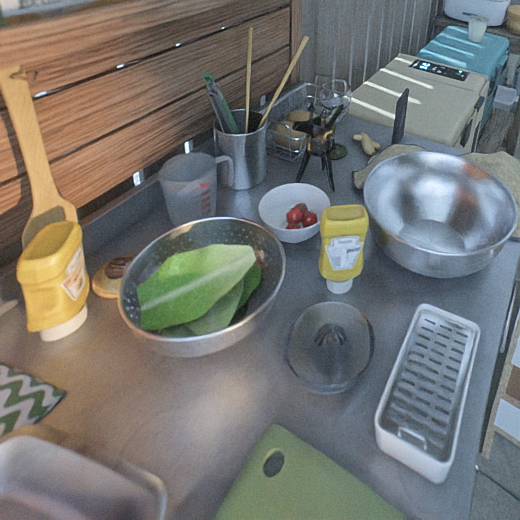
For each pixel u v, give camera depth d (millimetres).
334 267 731
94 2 510
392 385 615
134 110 811
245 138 906
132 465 520
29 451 546
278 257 715
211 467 550
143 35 789
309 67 1434
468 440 592
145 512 505
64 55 676
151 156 874
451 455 541
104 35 490
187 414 588
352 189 992
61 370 631
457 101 1484
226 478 543
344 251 721
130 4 509
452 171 947
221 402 600
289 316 712
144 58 813
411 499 541
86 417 590
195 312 627
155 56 825
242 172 937
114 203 801
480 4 2394
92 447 533
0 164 647
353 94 1449
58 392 609
